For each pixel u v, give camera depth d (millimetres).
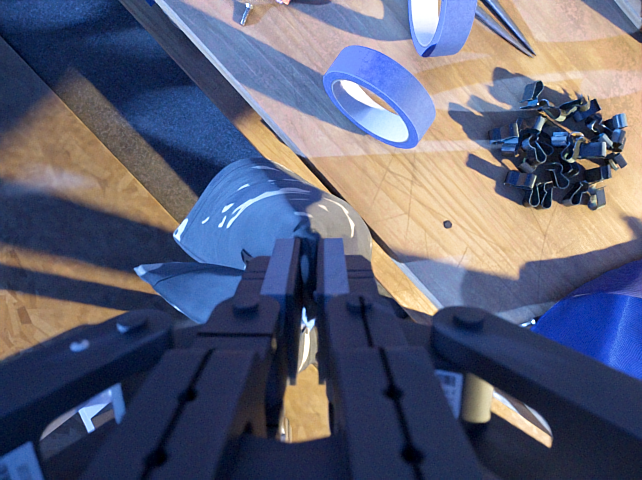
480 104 433
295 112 416
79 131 1201
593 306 440
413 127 346
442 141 430
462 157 431
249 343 70
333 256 106
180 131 1235
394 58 425
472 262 432
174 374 54
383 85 326
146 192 1217
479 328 73
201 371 55
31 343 1188
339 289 90
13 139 1185
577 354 66
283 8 416
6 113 1184
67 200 1198
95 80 1215
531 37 438
